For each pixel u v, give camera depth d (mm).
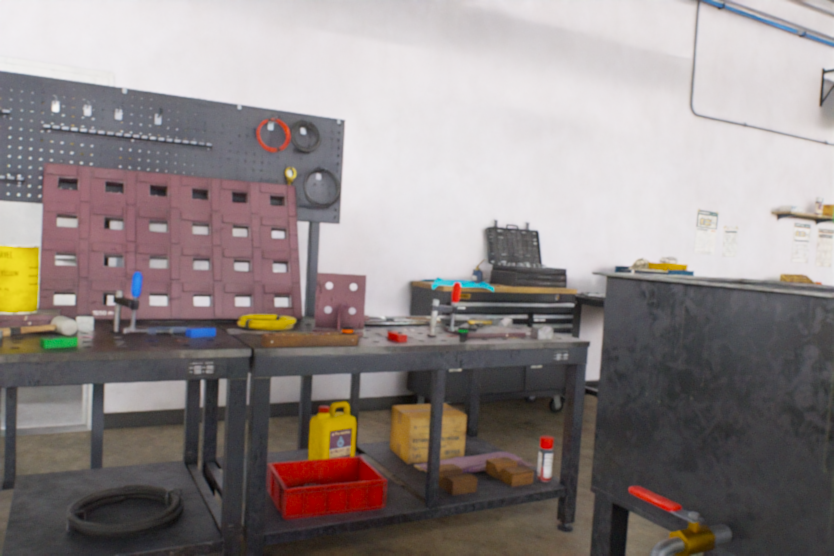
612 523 1259
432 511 2632
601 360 1283
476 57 5108
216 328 2657
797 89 6981
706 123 6359
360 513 2533
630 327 1220
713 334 1063
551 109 5479
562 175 5583
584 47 5595
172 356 2113
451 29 4989
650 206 6088
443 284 4639
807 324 928
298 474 2727
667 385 1142
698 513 997
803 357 931
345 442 3033
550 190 5535
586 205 5729
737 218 6670
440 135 5011
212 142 3012
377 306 4870
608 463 1259
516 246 5348
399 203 4892
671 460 1129
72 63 3838
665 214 6186
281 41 4399
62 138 2729
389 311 4918
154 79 4052
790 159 7007
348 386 4808
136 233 2765
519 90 5317
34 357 1931
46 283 2555
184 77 4133
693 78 6202
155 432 4057
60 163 2733
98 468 2830
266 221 3043
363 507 2551
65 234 2636
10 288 2280
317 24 4505
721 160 6497
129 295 2687
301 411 3316
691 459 1093
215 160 3024
